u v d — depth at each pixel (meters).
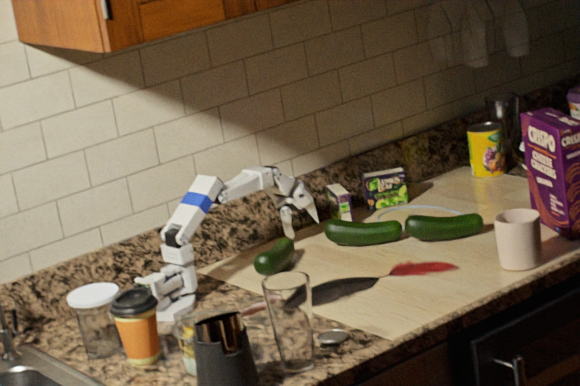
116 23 2.122
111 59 2.501
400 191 2.827
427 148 2.986
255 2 2.277
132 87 2.536
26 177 2.434
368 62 2.866
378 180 2.816
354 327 2.265
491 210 2.718
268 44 2.706
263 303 2.419
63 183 2.480
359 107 2.869
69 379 2.229
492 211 2.711
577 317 2.413
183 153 2.626
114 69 2.508
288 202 2.624
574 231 2.478
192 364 2.156
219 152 2.675
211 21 2.226
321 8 2.771
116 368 2.250
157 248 2.609
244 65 2.679
